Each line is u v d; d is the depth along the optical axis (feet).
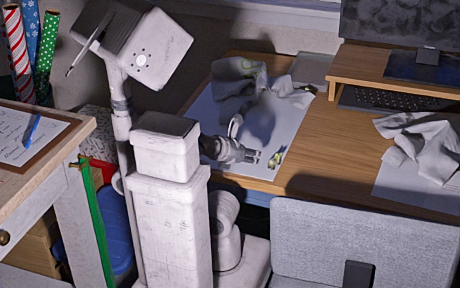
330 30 6.483
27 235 6.725
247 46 7.020
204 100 6.012
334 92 5.873
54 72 8.396
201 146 4.178
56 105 8.662
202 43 7.224
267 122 5.642
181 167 3.299
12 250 7.022
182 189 3.328
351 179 4.907
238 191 5.143
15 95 7.038
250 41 6.967
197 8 6.928
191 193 3.322
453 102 5.749
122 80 3.616
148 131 3.266
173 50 3.467
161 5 7.083
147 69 3.392
